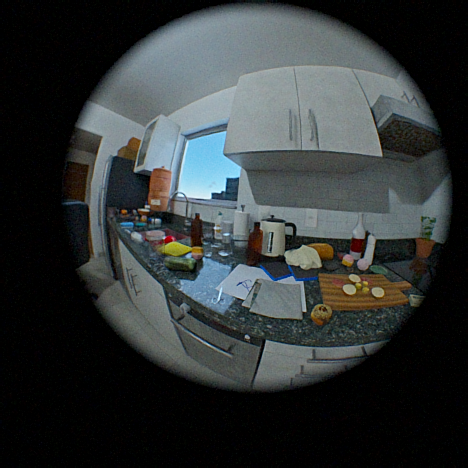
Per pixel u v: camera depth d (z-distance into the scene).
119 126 1.117
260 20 0.324
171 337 0.344
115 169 0.825
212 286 0.326
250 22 0.342
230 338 0.242
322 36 0.368
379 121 0.333
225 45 0.543
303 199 0.763
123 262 0.544
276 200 0.818
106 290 0.501
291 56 0.630
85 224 0.420
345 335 0.127
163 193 0.973
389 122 0.292
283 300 0.282
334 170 0.662
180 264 0.365
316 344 0.138
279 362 0.174
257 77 0.583
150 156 0.957
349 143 0.411
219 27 0.365
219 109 1.073
